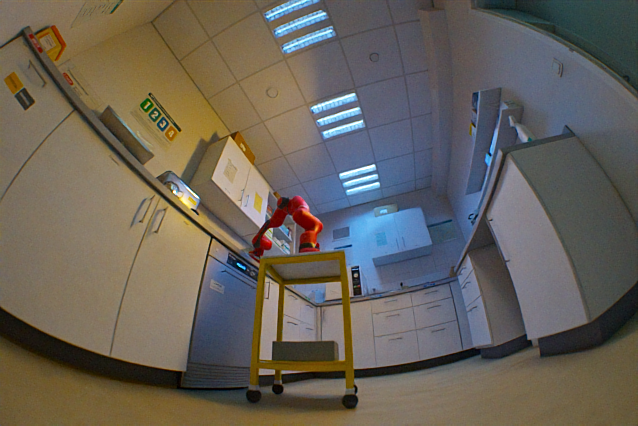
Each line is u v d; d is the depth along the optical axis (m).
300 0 1.500
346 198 3.778
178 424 0.332
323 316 2.438
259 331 0.969
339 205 3.929
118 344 0.537
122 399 0.341
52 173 0.427
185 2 1.363
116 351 0.516
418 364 1.767
